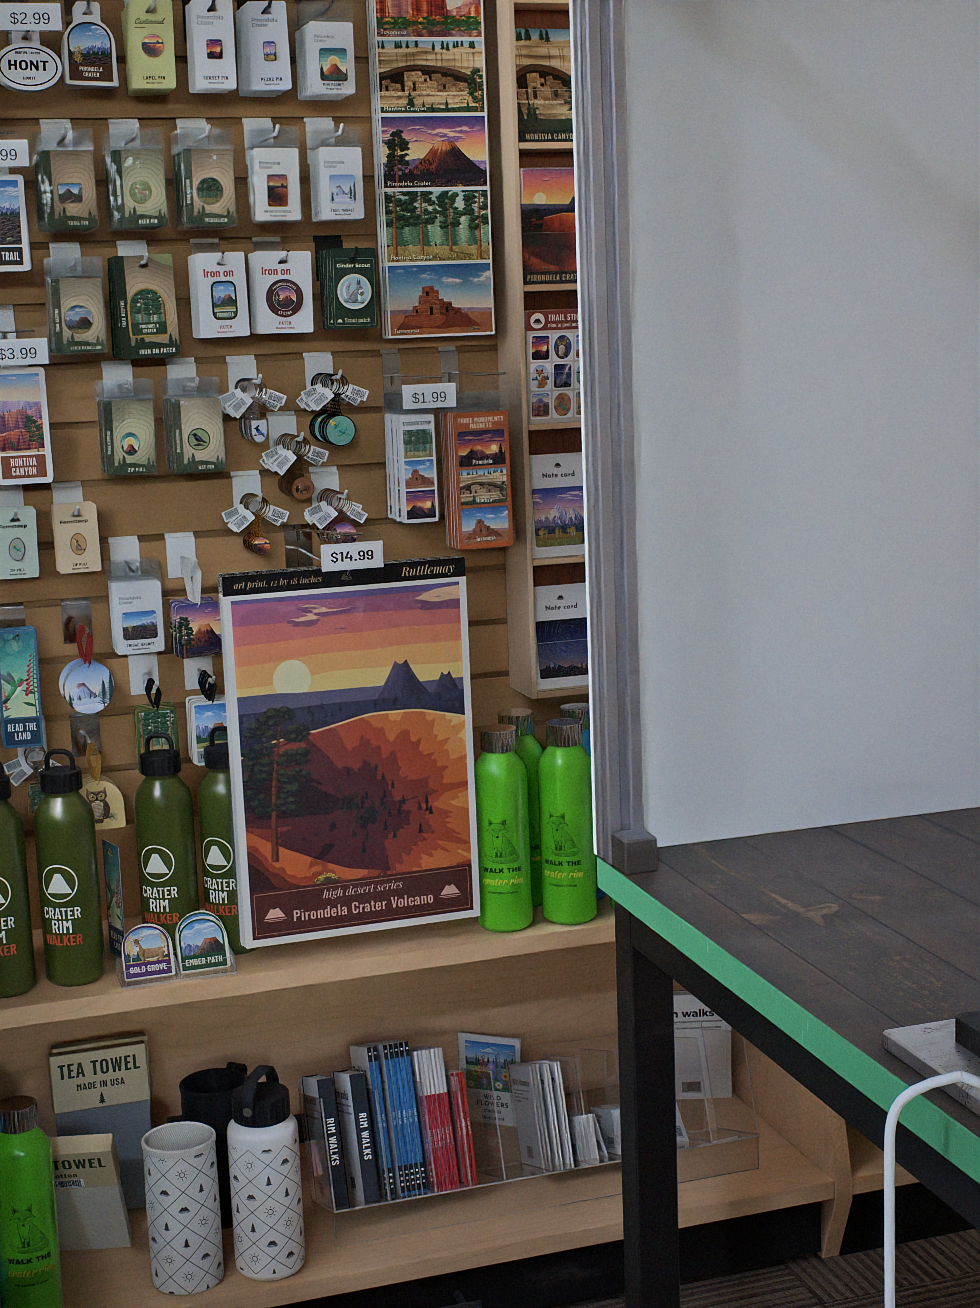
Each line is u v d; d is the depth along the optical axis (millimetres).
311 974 2373
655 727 1502
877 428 1520
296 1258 2331
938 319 1521
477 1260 2385
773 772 1539
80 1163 2290
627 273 1406
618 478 1436
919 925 1308
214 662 2578
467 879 2445
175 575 2541
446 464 2537
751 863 1466
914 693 1567
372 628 2354
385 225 2503
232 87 2364
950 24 1485
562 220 2536
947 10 1483
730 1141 2546
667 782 1512
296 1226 2327
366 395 2481
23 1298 2226
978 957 1240
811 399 1499
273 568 2583
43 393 2324
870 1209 2595
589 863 2482
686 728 1510
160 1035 2638
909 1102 1044
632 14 1408
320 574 2324
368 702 2367
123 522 2512
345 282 2419
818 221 1478
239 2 2454
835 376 1502
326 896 2388
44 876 2306
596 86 1378
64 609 2503
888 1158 995
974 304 1529
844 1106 1144
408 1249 2388
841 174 1477
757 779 1536
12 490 2460
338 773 2369
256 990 2354
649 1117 1502
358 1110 2445
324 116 2512
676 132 1432
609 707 1455
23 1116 2205
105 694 2433
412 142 2496
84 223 2336
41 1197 2218
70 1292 2313
